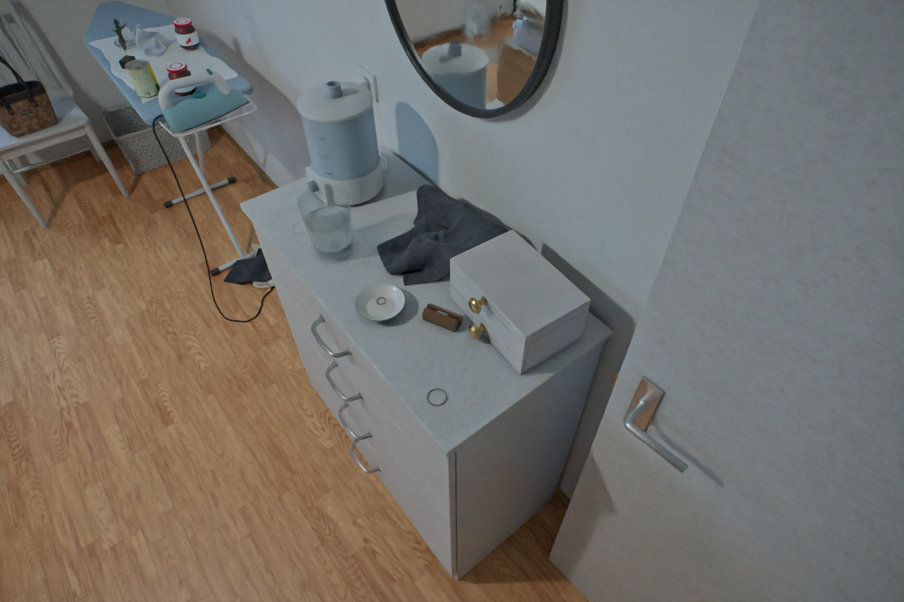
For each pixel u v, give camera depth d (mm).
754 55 539
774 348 696
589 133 998
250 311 2406
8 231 2730
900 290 548
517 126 1148
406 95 1443
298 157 2413
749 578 984
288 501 1850
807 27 494
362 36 1481
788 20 502
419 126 1465
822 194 557
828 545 798
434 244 1259
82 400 2097
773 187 592
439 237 1297
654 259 1016
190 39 2103
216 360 2230
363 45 1499
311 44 1761
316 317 1408
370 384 1274
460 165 1395
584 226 1128
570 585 1688
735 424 815
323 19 1614
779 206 597
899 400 607
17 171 2724
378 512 1830
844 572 802
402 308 1188
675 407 899
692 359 815
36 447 1966
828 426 694
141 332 2320
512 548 1759
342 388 1588
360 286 1263
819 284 608
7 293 2456
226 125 3212
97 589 1662
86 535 1767
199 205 2886
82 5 2762
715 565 1045
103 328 2331
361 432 1684
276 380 2171
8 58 2614
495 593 1670
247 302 2440
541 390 1151
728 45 727
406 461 1359
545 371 1114
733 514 926
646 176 940
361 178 1398
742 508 901
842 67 489
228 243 2694
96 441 1985
